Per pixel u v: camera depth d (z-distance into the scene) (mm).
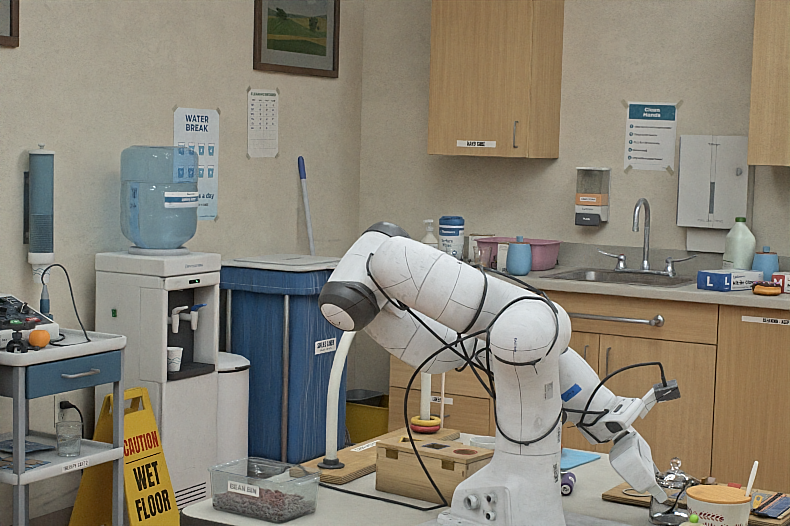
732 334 4931
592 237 5814
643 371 5108
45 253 4497
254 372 5362
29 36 4503
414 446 2406
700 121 5549
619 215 5747
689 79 5560
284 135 5813
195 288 4884
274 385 5316
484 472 2315
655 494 2391
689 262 5591
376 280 2337
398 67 6227
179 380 4694
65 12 4639
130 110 4957
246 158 5589
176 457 4708
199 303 4880
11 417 4550
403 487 2573
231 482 2412
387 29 6242
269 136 5716
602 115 5756
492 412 5432
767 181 5431
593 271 5635
